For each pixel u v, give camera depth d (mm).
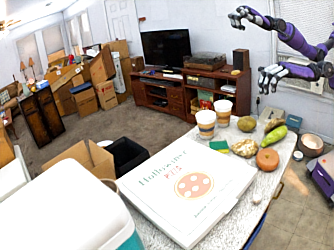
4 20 2646
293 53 1889
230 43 2400
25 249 220
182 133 2664
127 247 349
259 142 850
